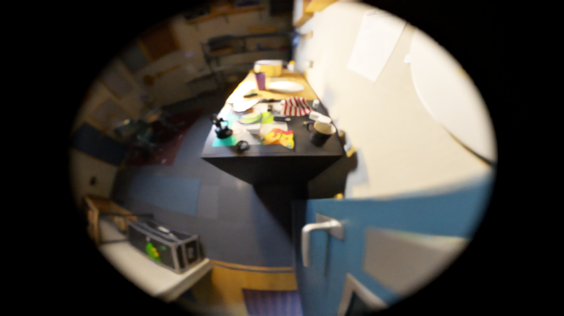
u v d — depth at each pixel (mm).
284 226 1011
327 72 446
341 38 196
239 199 1152
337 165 524
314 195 901
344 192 445
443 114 62
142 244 375
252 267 730
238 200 1146
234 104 604
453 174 62
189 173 1289
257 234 959
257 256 816
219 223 997
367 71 199
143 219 847
